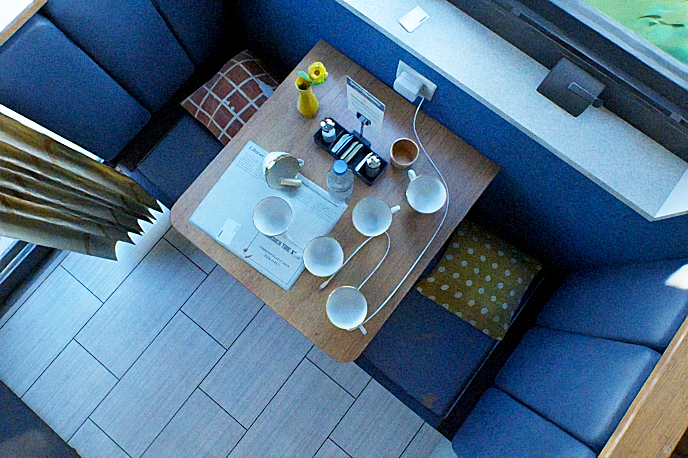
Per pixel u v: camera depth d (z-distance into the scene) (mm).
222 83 1259
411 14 853
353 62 1046
